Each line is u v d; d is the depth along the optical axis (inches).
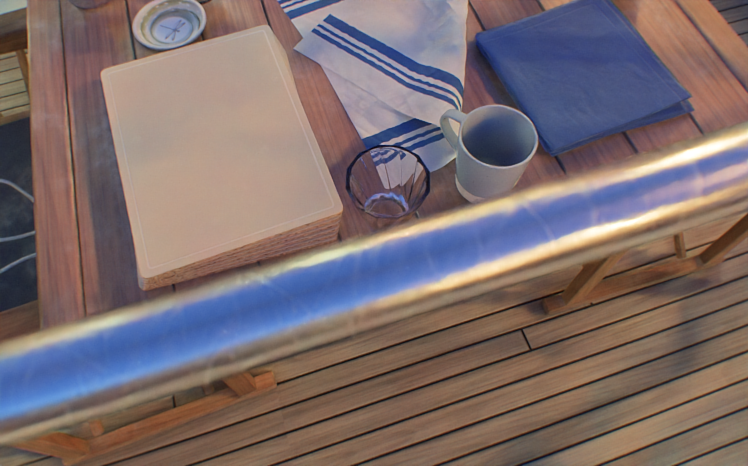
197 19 30.73
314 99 28.63
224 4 31.91
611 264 44.56
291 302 5.57
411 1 31.61
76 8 32.02
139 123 26.35
